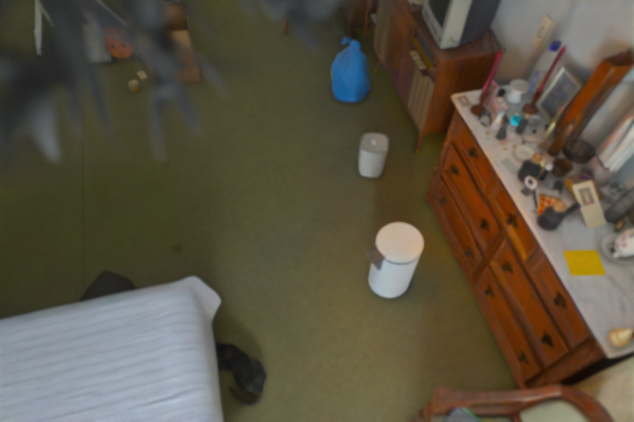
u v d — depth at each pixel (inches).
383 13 123.48
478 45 100.80
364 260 108.80
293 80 141.05
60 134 129.52
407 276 95.92
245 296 103.95
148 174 121.99
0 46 20.09
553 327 76.06
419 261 108.65
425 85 108.88
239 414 90.87
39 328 75.54
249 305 102.82
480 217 93.08
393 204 117.11
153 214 115.38
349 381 94.19
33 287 105.00
